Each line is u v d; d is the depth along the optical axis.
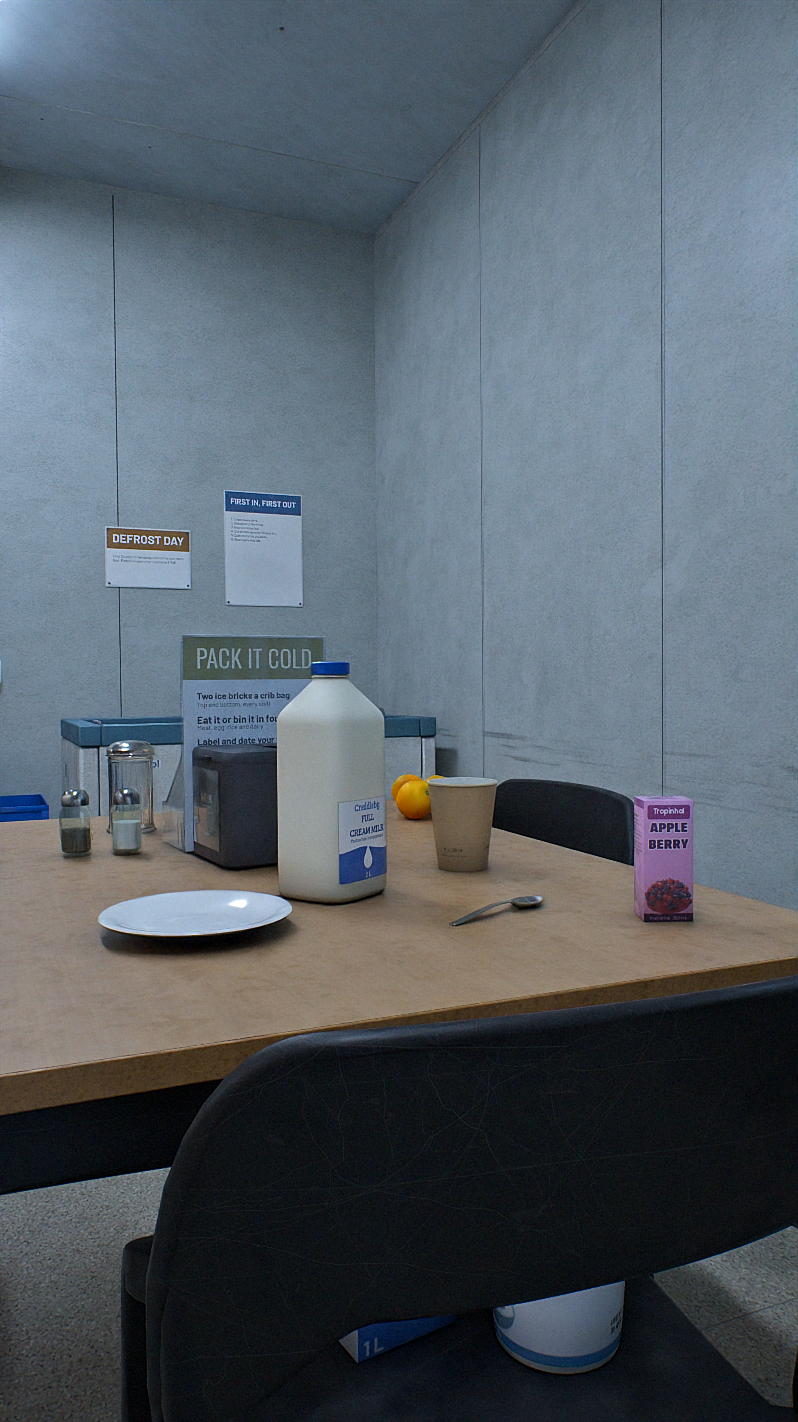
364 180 3.395
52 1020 0.686
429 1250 0.513
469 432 3.100
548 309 2.664
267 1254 0.505
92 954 0.855
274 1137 0.493
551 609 2.679
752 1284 1.580
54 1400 1.336
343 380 3.764
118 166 3.288
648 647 2.296
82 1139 0.618
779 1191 0.594
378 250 3.757
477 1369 0.741
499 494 2.931
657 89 2.228
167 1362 0.512
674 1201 0.554
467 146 3.076
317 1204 0.501
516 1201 0.519
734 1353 1.418
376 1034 0.492
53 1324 1.495
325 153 3.219
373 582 3.830
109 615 3.442
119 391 3.439
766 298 1.936
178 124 3.045
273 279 3.647
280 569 3.678
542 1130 0.515
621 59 2.348
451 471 3.221
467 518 3.123
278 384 3.664
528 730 2.802
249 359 3.618
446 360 3.239
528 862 1.275
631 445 2.341
